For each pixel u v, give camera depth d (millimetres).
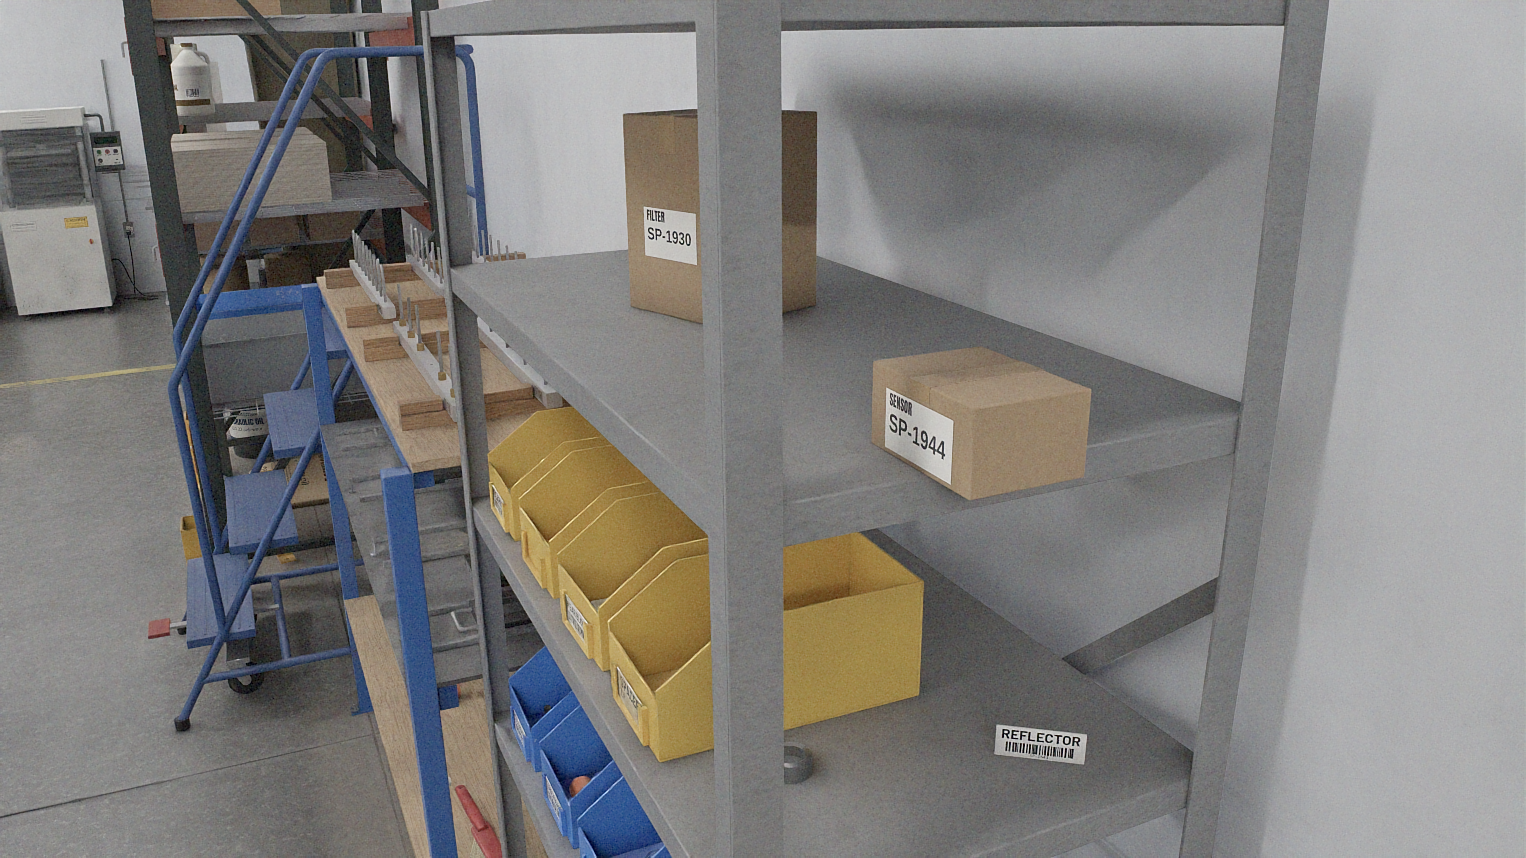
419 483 1668
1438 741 855
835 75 1546
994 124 1249
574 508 1424
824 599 1189
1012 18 683
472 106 3028
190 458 2983
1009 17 682
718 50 609
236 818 2803
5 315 8232
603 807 1358
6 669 3478
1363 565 898
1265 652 1004
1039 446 724
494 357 2142
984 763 991
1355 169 854
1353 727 927
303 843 2716
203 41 8574
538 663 1661
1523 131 734
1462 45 763
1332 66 858
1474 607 815
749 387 674
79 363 6916
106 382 6509
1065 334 1192
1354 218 861
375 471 2651
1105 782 962
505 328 1206
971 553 1412
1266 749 1017
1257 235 948
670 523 1288
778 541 714
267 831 2757
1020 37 1187
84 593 3973
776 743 759
